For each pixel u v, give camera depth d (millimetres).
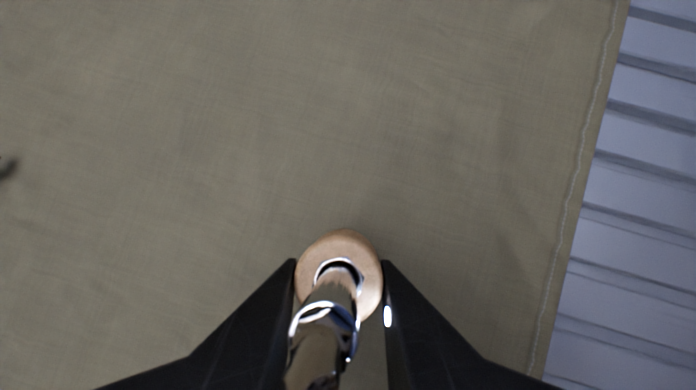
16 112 220
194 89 220
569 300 201
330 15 225
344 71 220
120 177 213
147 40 225
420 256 204
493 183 209
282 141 215
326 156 213
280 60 221
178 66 222
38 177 214
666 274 202
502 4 224
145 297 204
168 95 220
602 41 220
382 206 209
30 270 207
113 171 214
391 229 207
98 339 201
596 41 220
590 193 208
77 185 213
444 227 206
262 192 211
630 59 224
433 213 208
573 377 195
